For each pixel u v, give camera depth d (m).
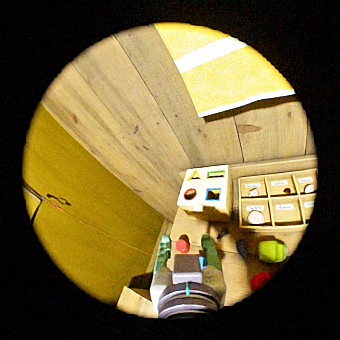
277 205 0.354
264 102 0.287
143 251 1.052
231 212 0.401
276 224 0.325
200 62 0.196
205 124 0.389
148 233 1.125
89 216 0.743
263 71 0.177
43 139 0.576
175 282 0.124
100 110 0.468
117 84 0.369
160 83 0.334
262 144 0.374
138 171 0.729
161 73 0.313
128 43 0.271
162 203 0.996
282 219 0.323
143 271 1.021
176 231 0.479
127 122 0.477
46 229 0.544
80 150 0.740
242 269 0.303
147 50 0.277
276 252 0.260
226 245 0.365
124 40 0.266
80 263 0.648
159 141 0.502
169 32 0.171
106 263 0.779
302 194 0.329
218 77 0.205
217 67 0.192
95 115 0.496
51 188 0.596
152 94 0.366
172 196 0.842
